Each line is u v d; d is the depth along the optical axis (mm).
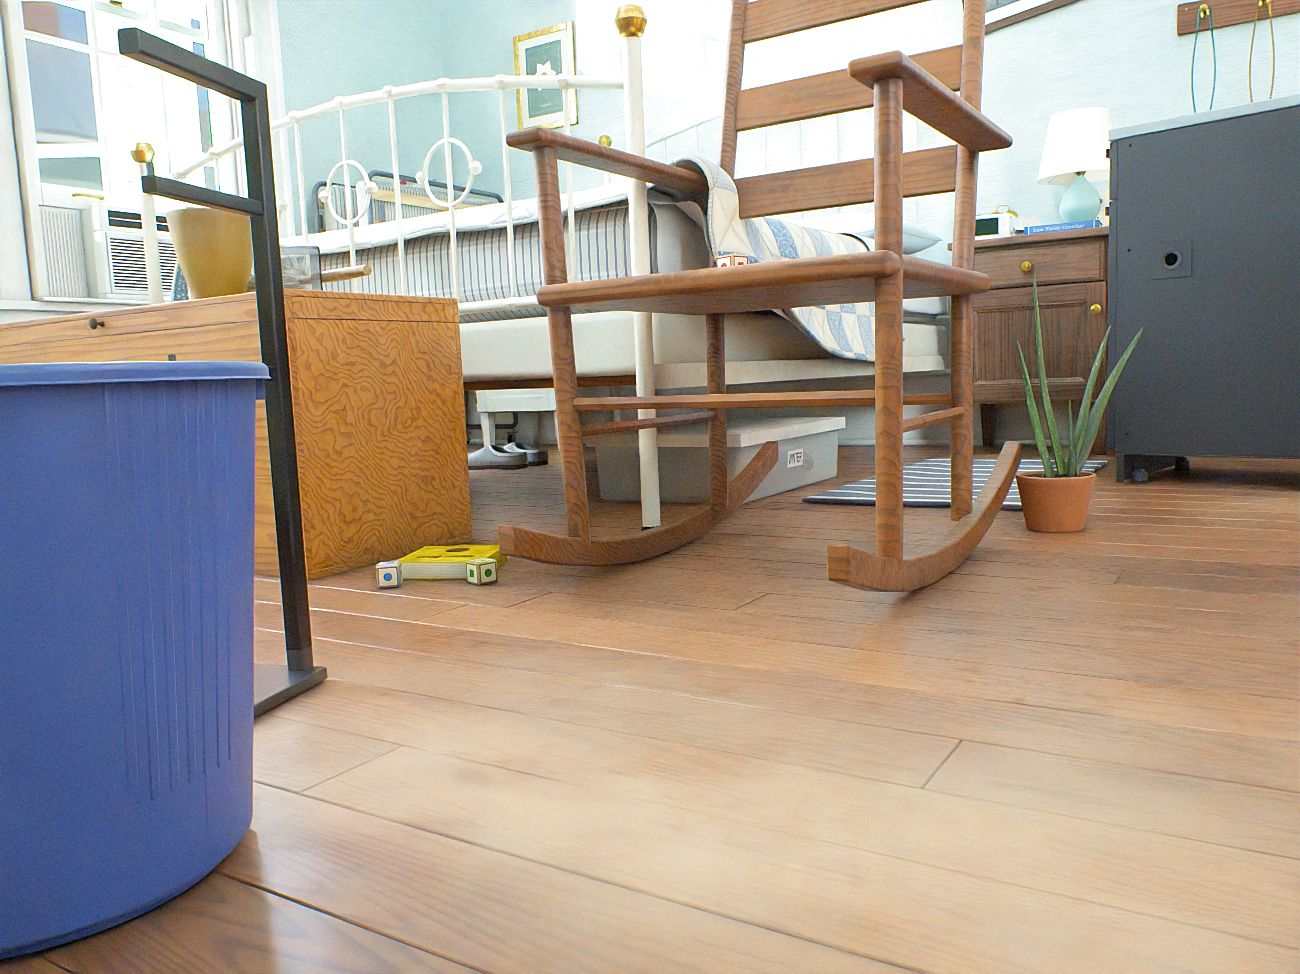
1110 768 729
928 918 542
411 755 811
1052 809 666
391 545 1710
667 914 558
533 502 2424
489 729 864
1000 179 3391
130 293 3345
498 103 4483
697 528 1754
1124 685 908
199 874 600
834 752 781
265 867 632
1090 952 505
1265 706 840
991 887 571
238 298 1575
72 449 509
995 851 613
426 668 1057
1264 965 488
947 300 3402
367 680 1023
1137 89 3144
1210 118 2083
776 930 538
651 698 929
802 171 1707
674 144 4036
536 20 4322
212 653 596
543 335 1976
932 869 594
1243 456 2107
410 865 627
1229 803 665
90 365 505
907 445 3622
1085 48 3208
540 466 3399
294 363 1533
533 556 1369
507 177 1861
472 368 2084
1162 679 921
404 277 2032
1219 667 949
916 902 558
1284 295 2028
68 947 550
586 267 1905
